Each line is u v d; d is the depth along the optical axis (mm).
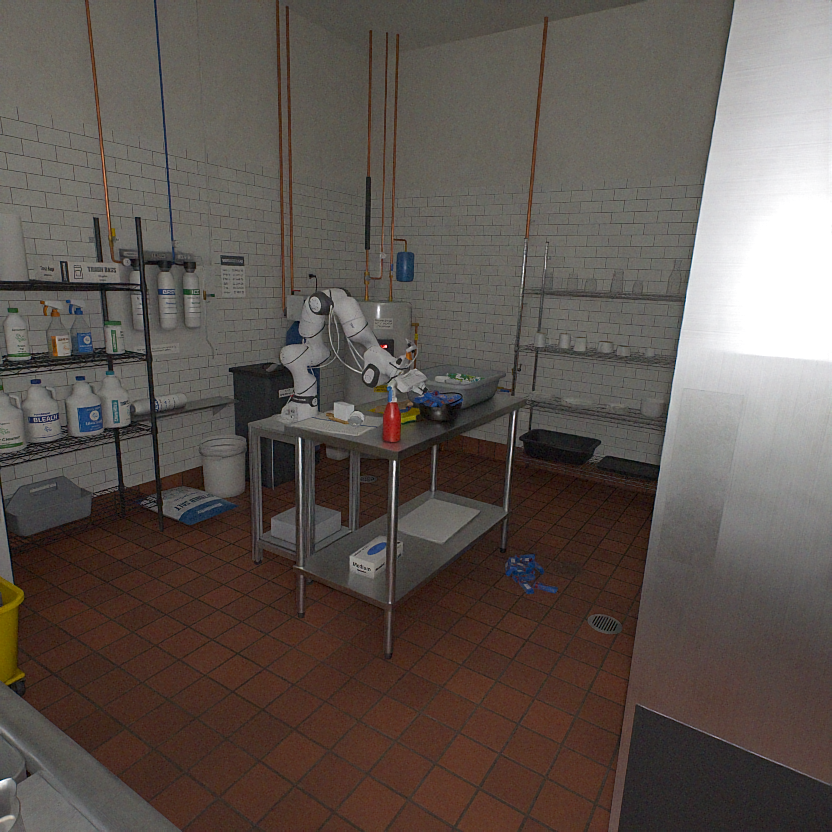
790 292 974
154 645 2313
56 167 2905
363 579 2379
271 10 3829
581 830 1619
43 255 2918
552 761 1838
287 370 3947
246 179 3870
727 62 964
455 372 3128
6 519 2596
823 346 963
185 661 2227
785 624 1072
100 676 2134
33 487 2843
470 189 4496
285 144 4103
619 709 2072
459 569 2994
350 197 4770
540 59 4044
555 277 4262
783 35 920
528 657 2327
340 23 4129
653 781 1268
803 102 921
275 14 3860
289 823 1602
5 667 1945
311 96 4237
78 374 3153
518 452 4689
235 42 3640
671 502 1138
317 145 4364
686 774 1225
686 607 1162
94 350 3084
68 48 2872
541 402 4174
